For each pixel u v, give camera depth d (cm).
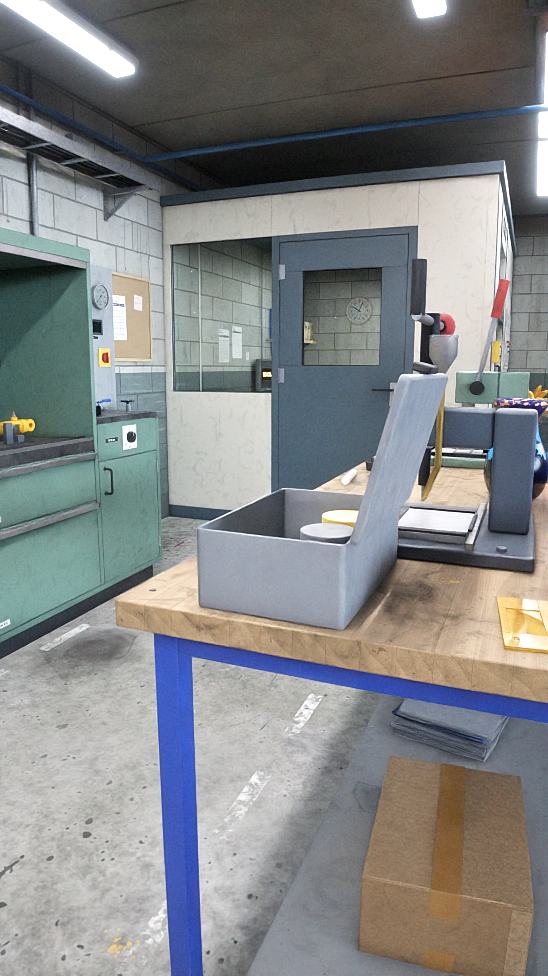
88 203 389.1
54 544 276.2
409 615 79.6
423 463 114.9
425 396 79.4
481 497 152.6
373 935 105.5
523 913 96.6
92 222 394.3
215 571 80.0
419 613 80.3
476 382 191.0
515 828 114.3
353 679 76.9
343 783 153.8
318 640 74.4
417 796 123.8
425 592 87.8
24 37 297.1
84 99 373.1
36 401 305.3
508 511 108.3
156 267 465.5
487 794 124.0
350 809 144.4
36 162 345.2
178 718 88.2
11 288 299.5
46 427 305.7
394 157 481.9
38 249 253.0
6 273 299.1
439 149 461.5
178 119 407.9
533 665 65.9
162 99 375.3
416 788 126.3
